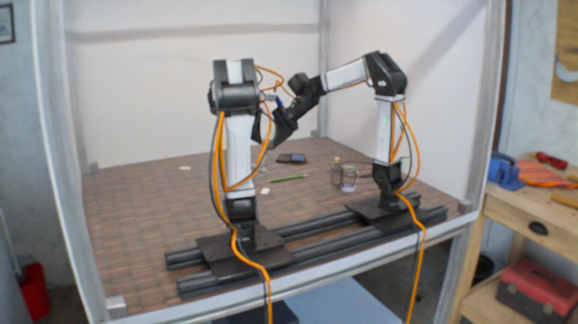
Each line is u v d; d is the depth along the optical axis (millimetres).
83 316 1993
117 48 1532
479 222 1684
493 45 1098
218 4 1675
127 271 958
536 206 1348
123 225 1183
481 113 1188
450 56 1307
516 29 1924
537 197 1400
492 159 1455
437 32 1337
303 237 1133
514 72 1995
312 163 1721
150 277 941
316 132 2066
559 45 1701
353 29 1761
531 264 1762
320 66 1988
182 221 1221
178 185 1486
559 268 1871
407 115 1551
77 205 682
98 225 1174
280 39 1861
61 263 2189
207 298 876
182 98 1729
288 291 1003
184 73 1699
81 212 689
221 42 1735
